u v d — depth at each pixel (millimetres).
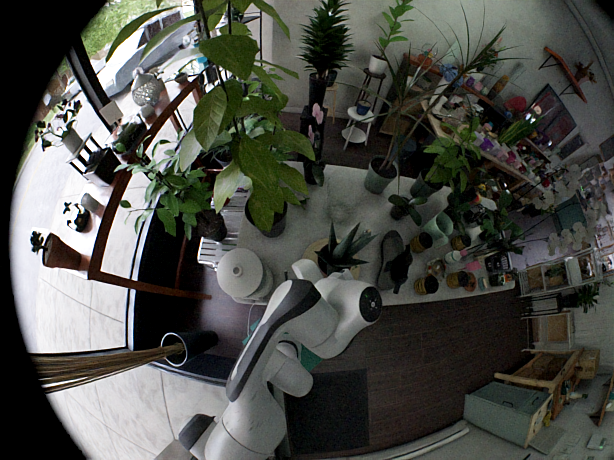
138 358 365
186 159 237
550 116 1516
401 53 1354
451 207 992
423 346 1512
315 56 853
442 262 938
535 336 1852
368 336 1441
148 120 433
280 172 463
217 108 164
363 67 1550
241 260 520
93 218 262
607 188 2910
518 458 453
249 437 161
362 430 1119
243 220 782
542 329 1773
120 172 342
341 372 1287
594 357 723
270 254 767
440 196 1136
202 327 1124
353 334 323
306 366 800
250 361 222
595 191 3517
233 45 96
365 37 1202
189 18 79
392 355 1427
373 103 2031
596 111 937
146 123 427
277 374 457
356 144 2122
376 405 1238
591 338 976
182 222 1264
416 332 1544
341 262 623
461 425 1140
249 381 209
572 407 574
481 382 1495
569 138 1736
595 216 427
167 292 694
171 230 457
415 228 995
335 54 845
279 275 749
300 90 1795
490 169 2767
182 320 1084
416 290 858
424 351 1497
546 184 1911
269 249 773
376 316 333
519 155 1926
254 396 201
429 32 1066
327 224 877
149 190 332
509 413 847
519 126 1423
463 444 903
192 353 724
